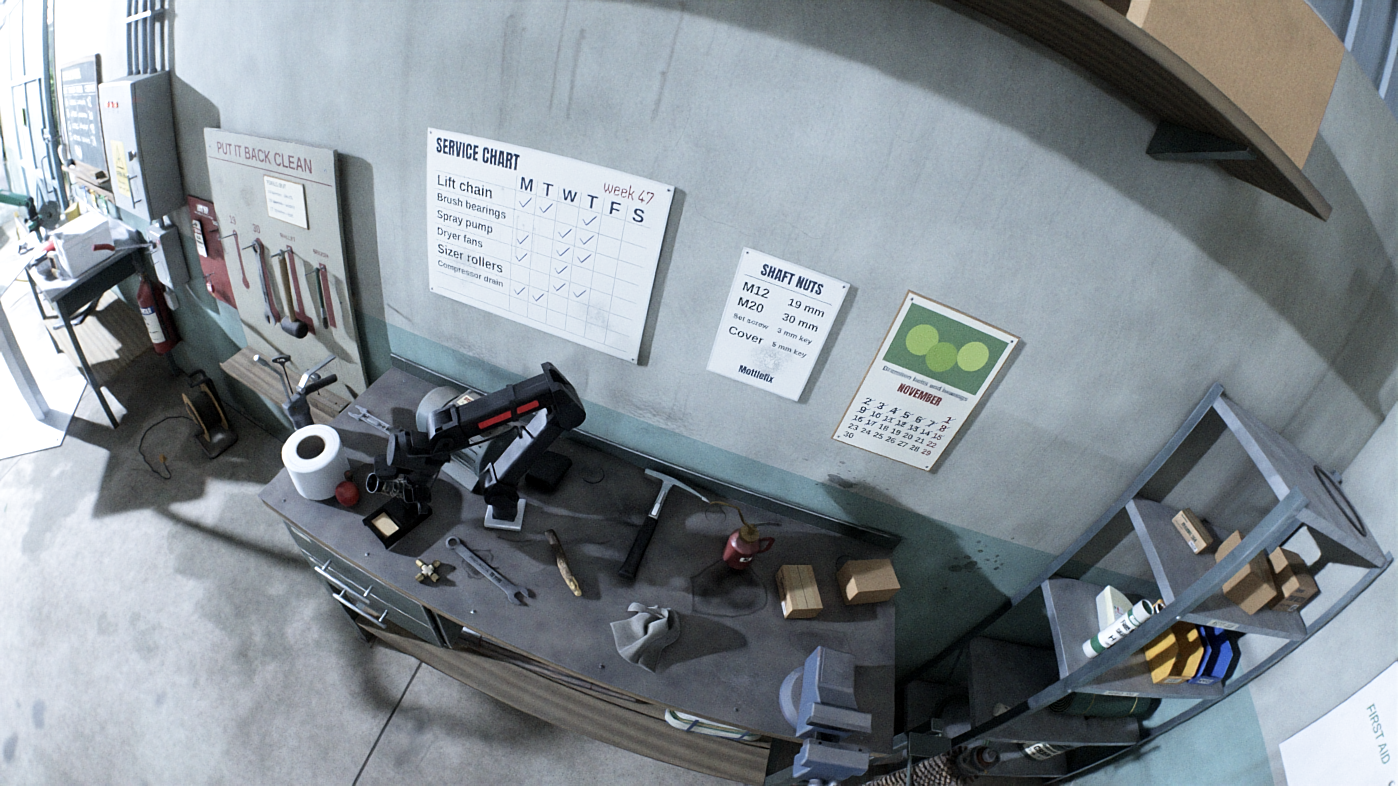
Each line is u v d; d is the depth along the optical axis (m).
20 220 2.023
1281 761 0.621
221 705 0.994
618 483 1.282
